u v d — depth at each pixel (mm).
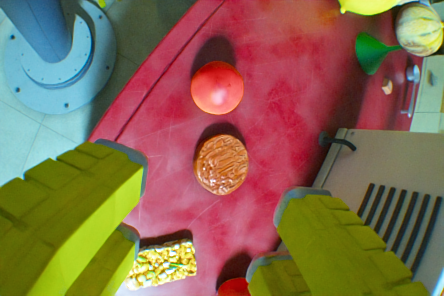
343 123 408
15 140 852
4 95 810
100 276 59
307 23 355
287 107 343
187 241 275
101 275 60
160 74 259
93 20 937
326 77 380
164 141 266
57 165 50
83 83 949
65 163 53
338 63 395
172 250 265
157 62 255
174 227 277
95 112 1025
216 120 293
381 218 251
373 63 418
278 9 327
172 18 1155
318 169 383
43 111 874
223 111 258
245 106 310
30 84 835
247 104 312
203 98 246
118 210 57
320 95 375
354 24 419
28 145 885
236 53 299
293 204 70
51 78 806
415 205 227
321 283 51
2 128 817
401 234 219
